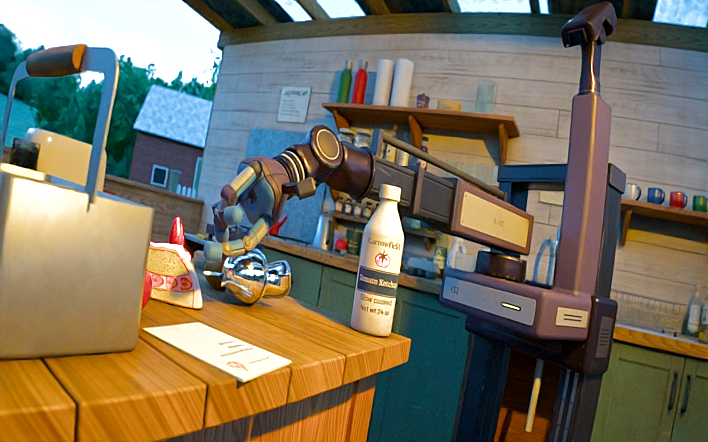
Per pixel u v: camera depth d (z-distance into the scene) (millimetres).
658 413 1414
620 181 1066
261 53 3593
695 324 1708
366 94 3010
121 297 339
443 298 1147
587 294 989
